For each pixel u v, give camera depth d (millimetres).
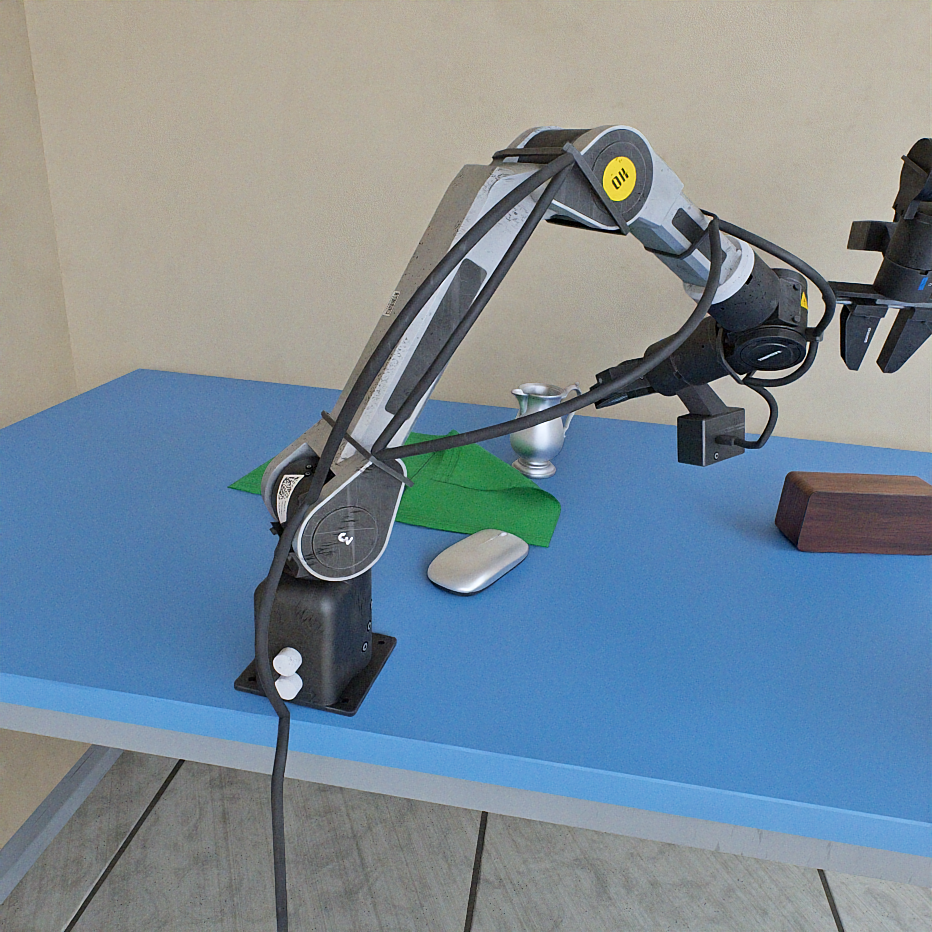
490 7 999
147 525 729
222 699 506
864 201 1020
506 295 1136
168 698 504
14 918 1157
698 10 967
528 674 552
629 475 929
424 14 1013
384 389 469
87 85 1110
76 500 770
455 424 1068
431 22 1015
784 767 480
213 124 1105
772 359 645
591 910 1232
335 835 1336
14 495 771
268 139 1102
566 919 1214
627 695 537
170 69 1085
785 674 572
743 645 604
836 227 1037
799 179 1022
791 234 1048
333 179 1109
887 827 449
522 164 486
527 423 423
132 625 577
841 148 1001
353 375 501
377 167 1094
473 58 1024
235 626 584
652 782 464
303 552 461
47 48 1099
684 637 609
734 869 1323
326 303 1180
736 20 965
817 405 1130
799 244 1051
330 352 1209
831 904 1272
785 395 1131
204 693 511
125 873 1242
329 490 459
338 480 462
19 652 539
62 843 1285
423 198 1101
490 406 1158
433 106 1053
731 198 1042
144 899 1201
